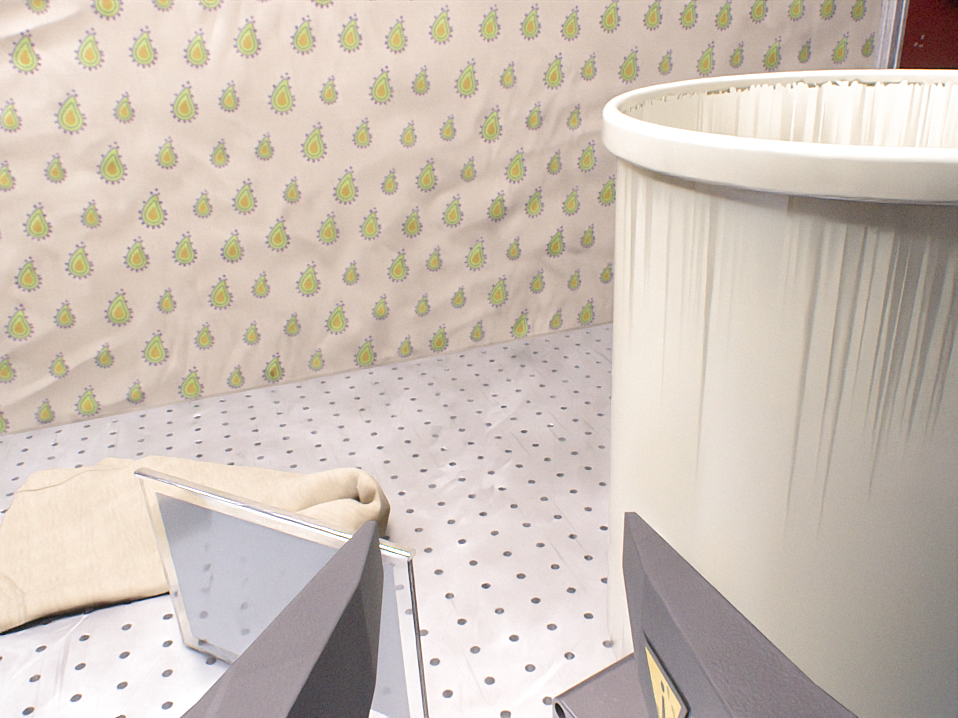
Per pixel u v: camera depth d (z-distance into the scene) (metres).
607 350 0.868
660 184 0.328
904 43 1.762
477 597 0.523
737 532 0.346
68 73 0.662
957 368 0.281
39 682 0.473
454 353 0.879
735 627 0.087
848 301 0.284
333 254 0.795
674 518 0.374
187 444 0.724
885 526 0.312
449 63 0.763
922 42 1.777
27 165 0.677
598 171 0.858
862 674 0.343
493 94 0.788
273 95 0.721
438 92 0.769
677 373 0.346
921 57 1.791
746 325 0.310
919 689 0.342
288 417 0.762
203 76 0.696
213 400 0.802
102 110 0.680
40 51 0.649
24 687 0.470
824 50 0.895
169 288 0.754
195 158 0.719
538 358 0.858
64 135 0.678
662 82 0.844
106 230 0.717
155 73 0.683
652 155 0.317
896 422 0.294
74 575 0.553
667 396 0.356
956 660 0.335
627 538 0.110
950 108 0.452
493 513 0.607
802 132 0.485
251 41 0.699
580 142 0.838
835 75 0.470
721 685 0.078
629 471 0.405
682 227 0.321
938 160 0.250
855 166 0.260
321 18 0.710
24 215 0.690
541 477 0.649
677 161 0.305
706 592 0.093
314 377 0.837
